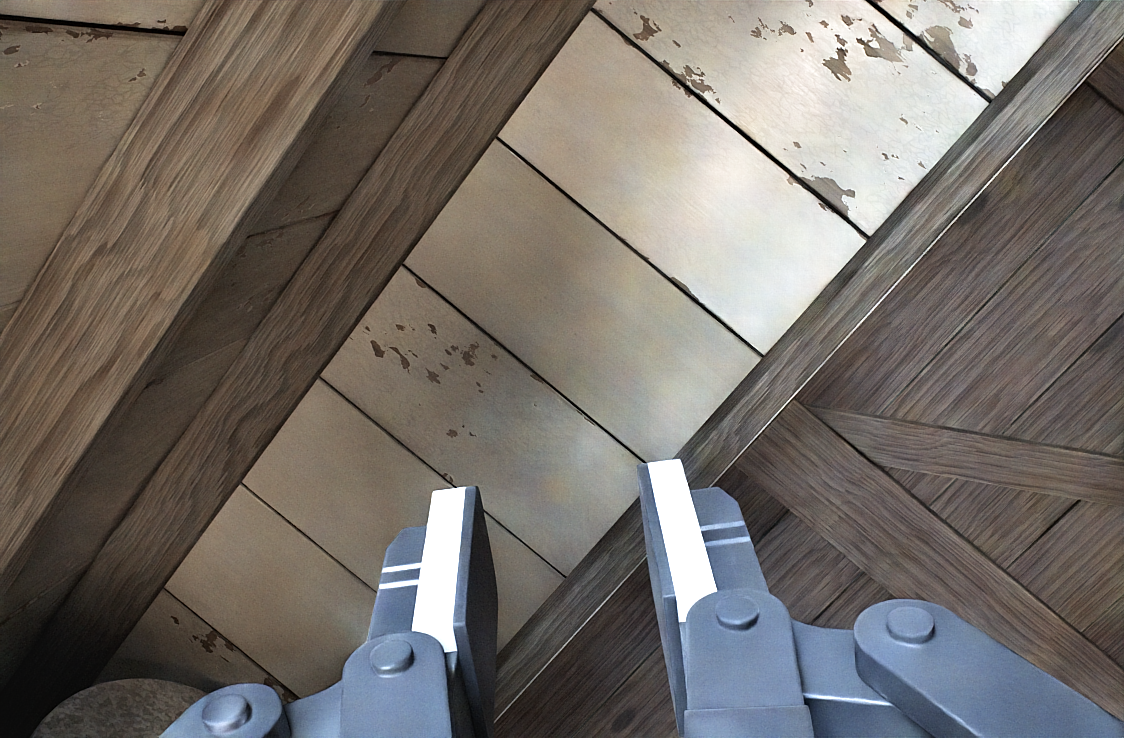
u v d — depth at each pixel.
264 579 1.445
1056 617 1.438
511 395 1.323
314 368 1.315
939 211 1.102
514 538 1.369
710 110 1.205
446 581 0.144
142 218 0.688
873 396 1.434
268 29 0.645
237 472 1.367
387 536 1.398
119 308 0.706
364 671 0.127
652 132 1.221
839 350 1.427
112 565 1.432
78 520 1.244
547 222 1.265
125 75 0.633
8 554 0.766
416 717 0.119
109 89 0.628
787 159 1.204
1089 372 1.379
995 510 1.441
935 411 1.424
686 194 1.231
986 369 1.400
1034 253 1.359
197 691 1.340
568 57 1.218
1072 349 1.376
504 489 1.354
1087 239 1.342
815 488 1.454
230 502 1.427
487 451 1.346
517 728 1.645
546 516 1.353
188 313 0.723
